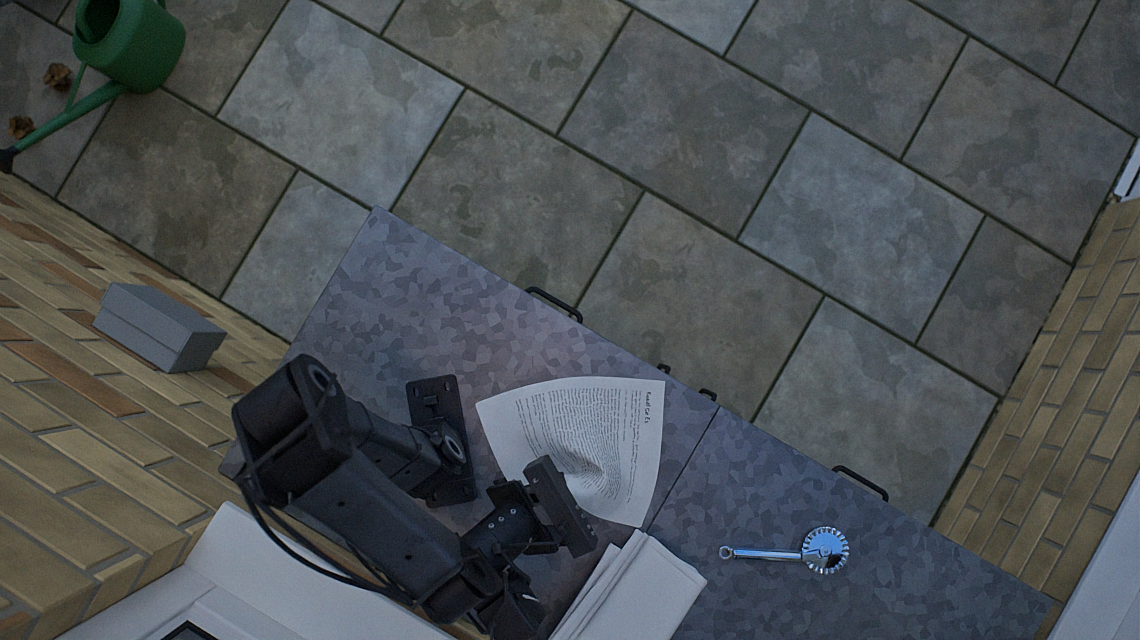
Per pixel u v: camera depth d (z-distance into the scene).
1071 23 1.845
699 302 1.815
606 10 1.846
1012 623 0.915
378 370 0.930
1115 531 1.222
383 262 0.936
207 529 0.785
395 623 0.784
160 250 1.822
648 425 0.926
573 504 0.744
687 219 1.824
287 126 1.835
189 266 1.820
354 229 1.824
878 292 1.816
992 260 1.820
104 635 0.606
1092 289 1.694
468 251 1.821
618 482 0.890
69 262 1.411
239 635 0.721
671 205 1.830
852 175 1.828
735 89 1.838
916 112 1.835
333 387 0.598
